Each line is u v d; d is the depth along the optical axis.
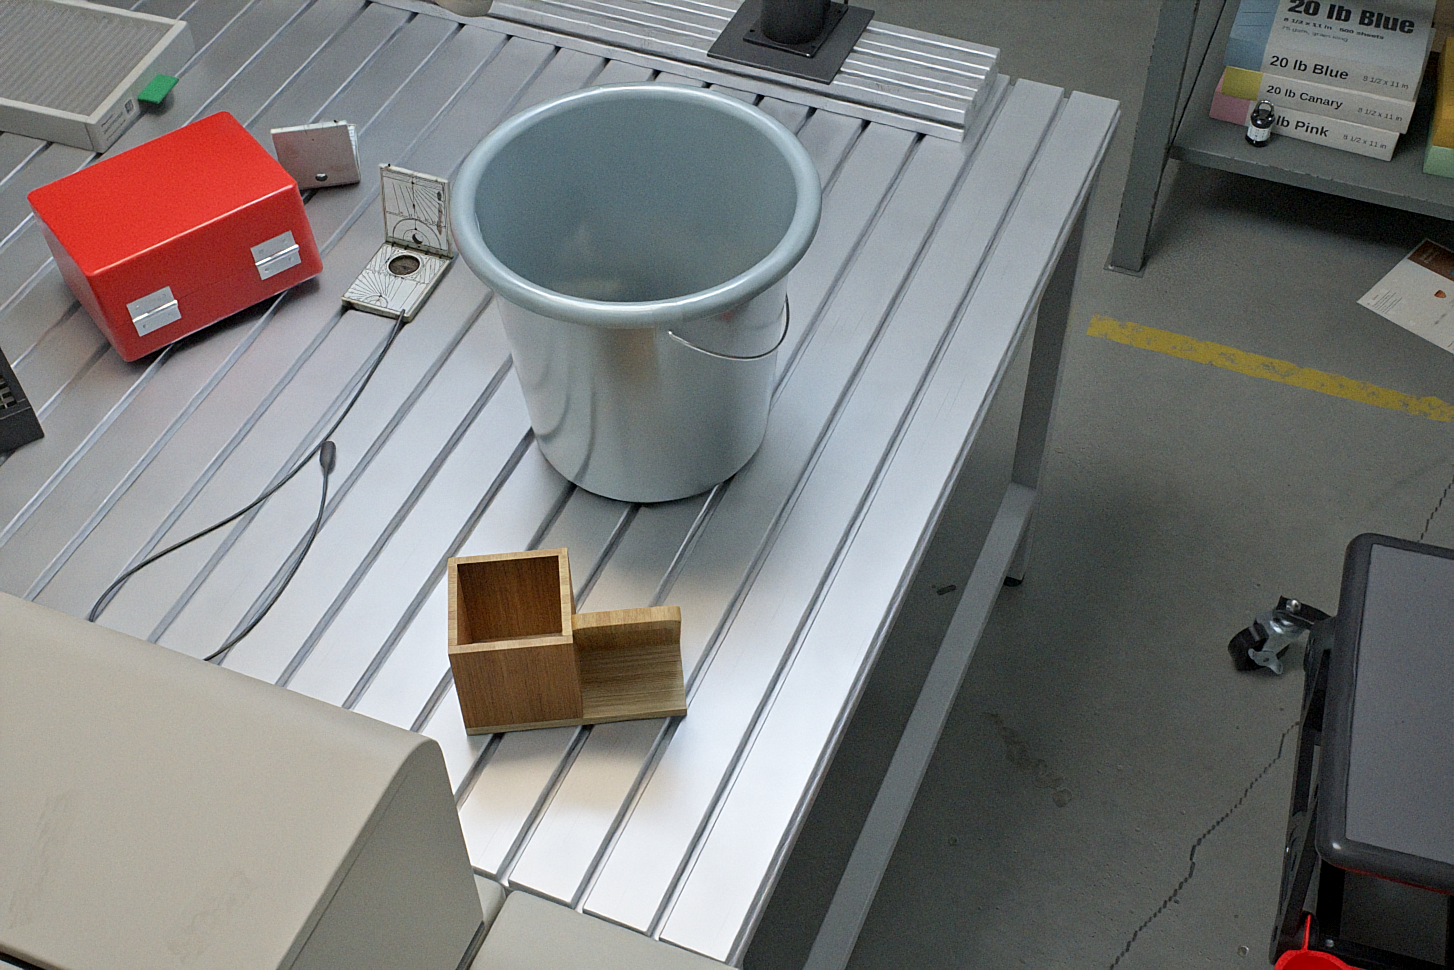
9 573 1.493
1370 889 2.162
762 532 1.508
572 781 1.349
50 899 0.764
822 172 1.821
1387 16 2.748
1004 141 1.849
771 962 2.113
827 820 2.238
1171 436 2.658
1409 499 2.569
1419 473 2.601
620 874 1.297
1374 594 2.043
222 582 1.483
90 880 0.769
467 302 1.702
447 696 1.403
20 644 0.854
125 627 1.454
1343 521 2.544
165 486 1.554
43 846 0.781
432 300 1.705
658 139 1.506
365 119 1.893
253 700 0.831
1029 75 3.253
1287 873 2.017
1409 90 2.677
